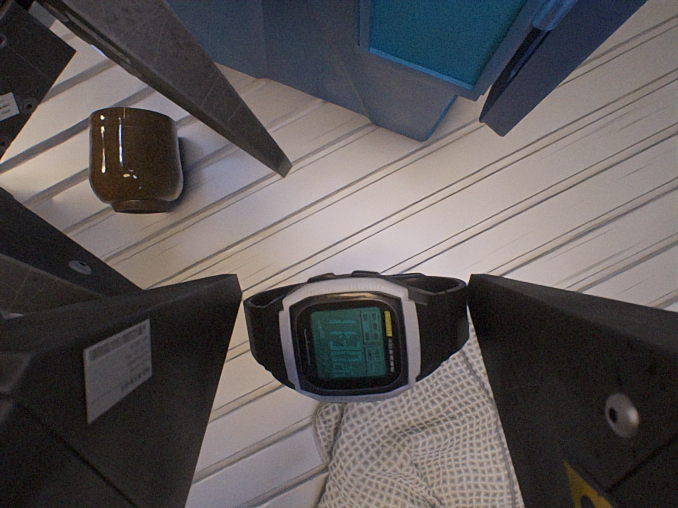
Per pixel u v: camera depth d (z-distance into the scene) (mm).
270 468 413
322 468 422
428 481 377
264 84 442
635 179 406
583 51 171
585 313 73
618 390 61
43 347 54
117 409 69
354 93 373
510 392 103
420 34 199
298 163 436
